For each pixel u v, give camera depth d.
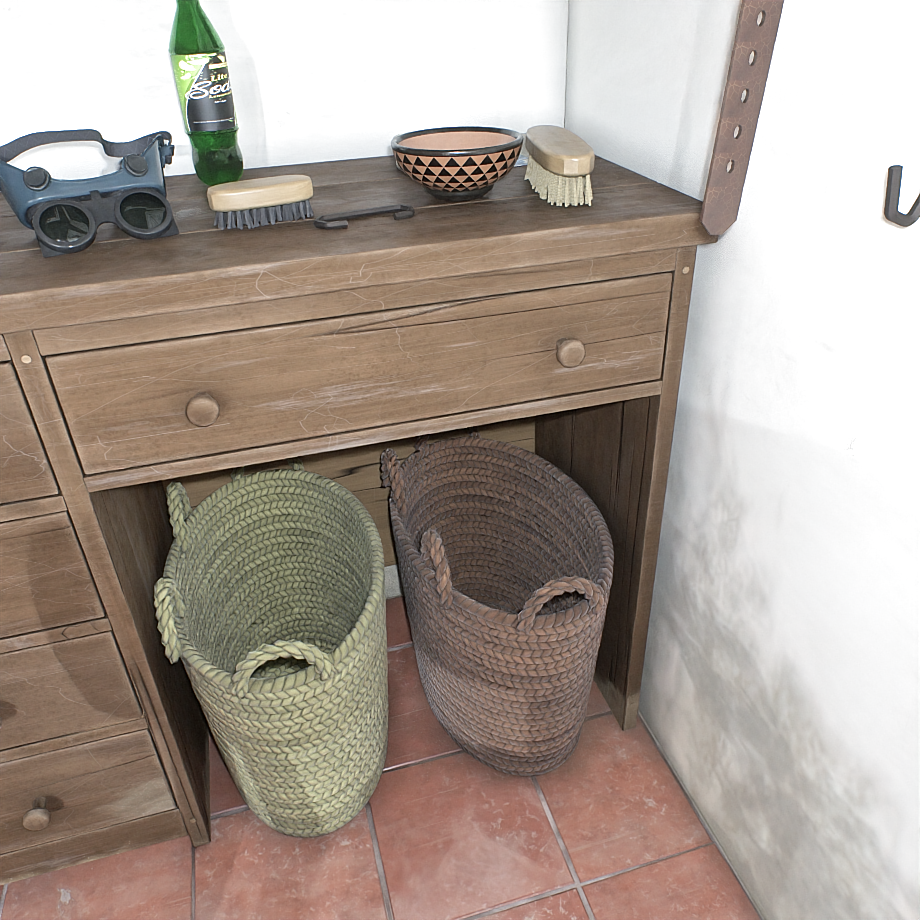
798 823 0.883
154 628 0.992
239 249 0.748
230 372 0.766
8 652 0.860
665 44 0.868
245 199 0.793
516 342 0.837
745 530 0.887
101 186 0.787
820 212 0.682
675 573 1.075
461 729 1.190
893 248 0.612
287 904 1.035
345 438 0.839
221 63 0.904
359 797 1.124
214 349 0.750
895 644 0.686
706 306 0.882
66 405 0.738
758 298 0.788
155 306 0.700
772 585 0.854
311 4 0.997
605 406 1.090
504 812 1.137
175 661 0.940
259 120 1.049
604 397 0.906
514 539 1.393
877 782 0.742
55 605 0.845
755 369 0.814
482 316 0.811
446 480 1.371
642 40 0.912
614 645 1.217
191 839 1.097
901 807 0.716
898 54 0.576
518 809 1.140
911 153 0.580
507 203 0.860
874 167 0.616
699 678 1.060
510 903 1.028
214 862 1.087
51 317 0.680
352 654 0.951
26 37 0.934
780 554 0.829
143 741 0.979
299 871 1.073
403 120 1.098
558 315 0.835
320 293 0.751
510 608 1.465
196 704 1.202
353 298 0.763
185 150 1.043
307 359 0.781
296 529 1.326
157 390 0.755
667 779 1.174
